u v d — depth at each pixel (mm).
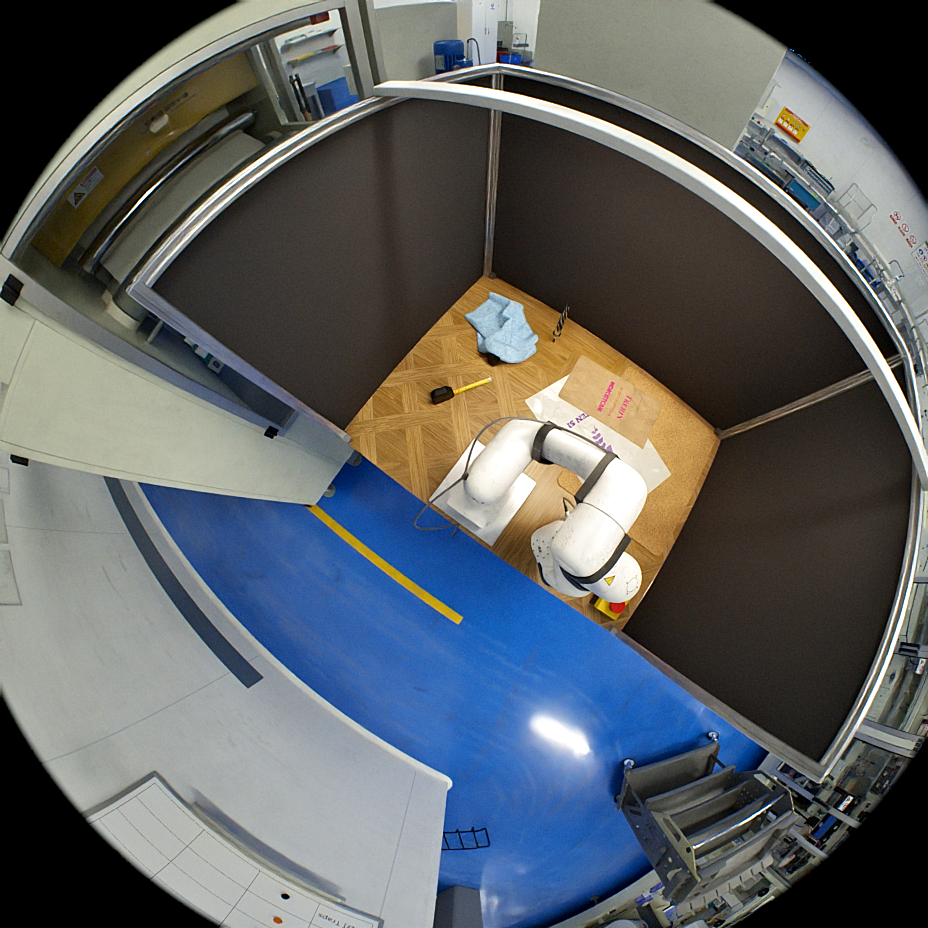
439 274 697
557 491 775
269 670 1315
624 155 349
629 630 681
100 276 454
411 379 826
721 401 706
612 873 1021
